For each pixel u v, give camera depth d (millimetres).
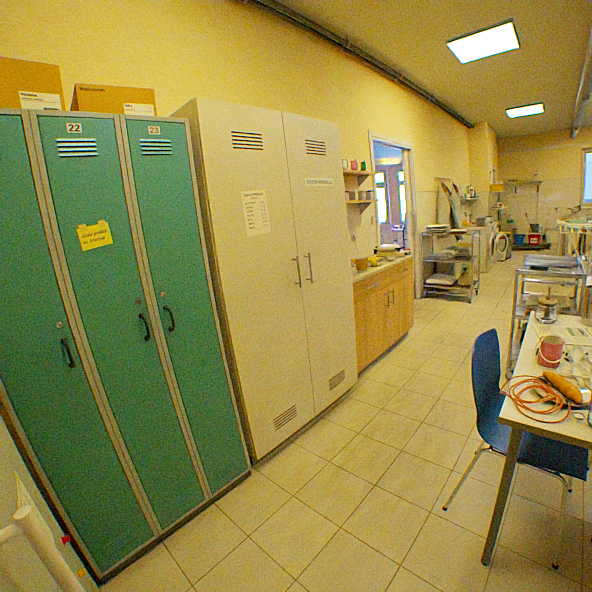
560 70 3052
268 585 1032
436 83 3546
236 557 1153
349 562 1091
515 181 7082
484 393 1227
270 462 1703
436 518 1219
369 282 2413
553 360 967
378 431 1857
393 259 2724
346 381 2177
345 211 1964
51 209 846
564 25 2151
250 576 1071
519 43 2442
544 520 1099
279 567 1100
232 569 1102
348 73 2660
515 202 7267
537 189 6835
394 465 1567
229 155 1301
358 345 2389
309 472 1601
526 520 1119
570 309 1976
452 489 1350
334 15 2066
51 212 847
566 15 2011
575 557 935
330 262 1899
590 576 865
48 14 1059
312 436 1892
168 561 1141
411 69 3122
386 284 2628
